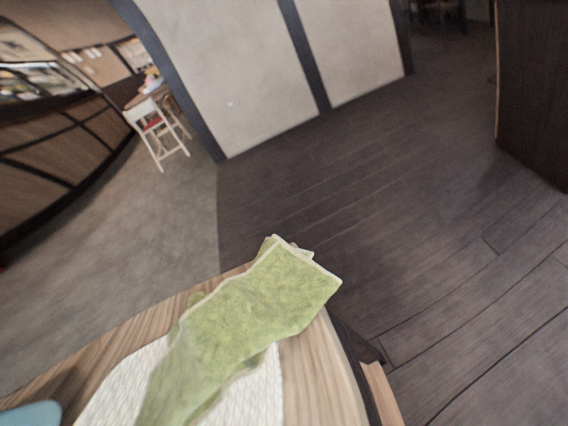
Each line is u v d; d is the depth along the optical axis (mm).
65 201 2434
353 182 1541
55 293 1446
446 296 883
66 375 258
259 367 197
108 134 3372
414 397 661
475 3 3300
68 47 3906
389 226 1235
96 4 3778
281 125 2217
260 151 2107
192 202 1819
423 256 1056
